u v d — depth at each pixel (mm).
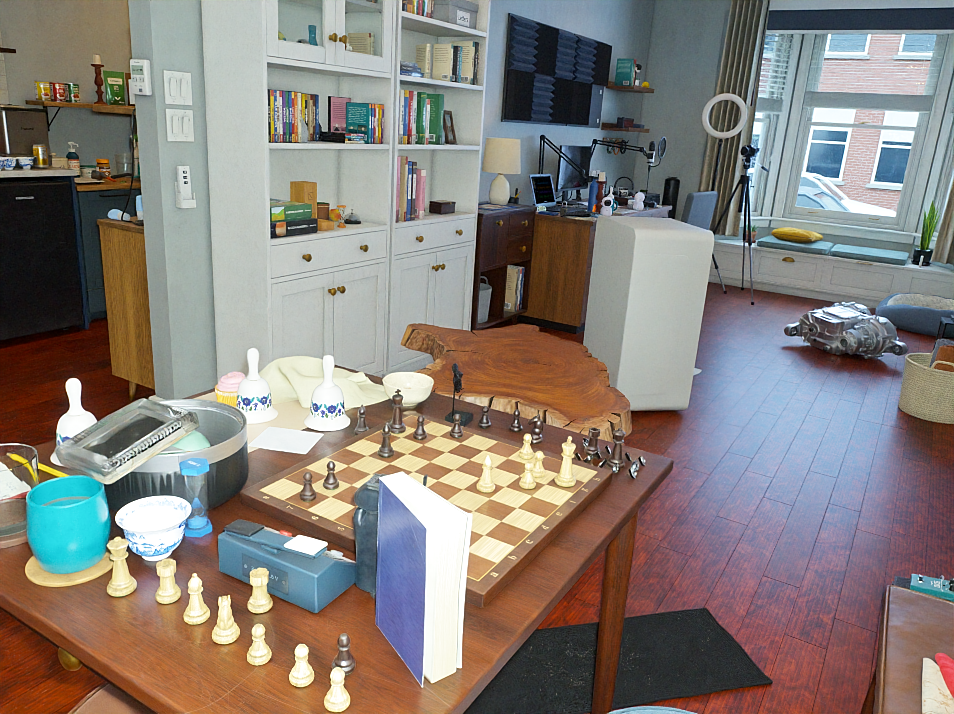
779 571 2333
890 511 2764
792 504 2769
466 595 866
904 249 6510
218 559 920
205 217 2976
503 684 1783
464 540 712
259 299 2931
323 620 822
